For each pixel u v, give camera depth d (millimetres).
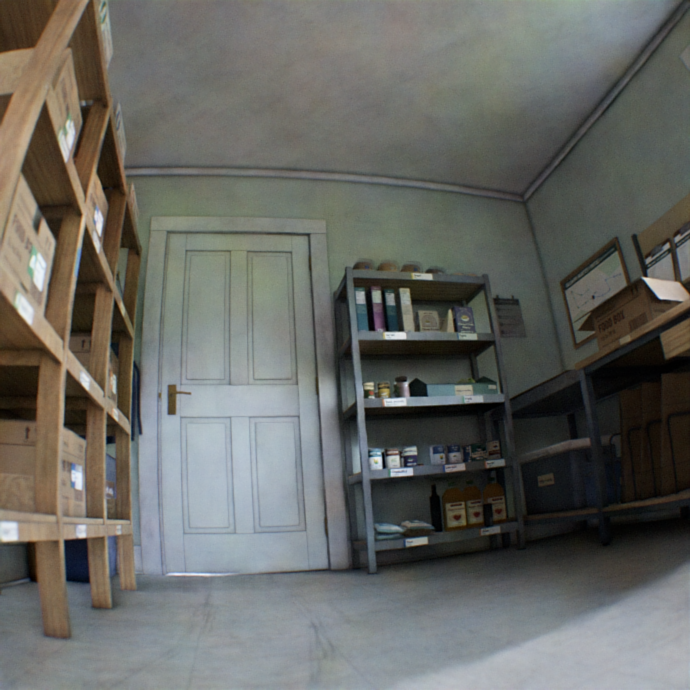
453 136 3186
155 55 2330
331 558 2690
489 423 3169
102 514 1485
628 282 2724
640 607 843
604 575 1304
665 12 1955
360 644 1006
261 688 720
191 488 2686
